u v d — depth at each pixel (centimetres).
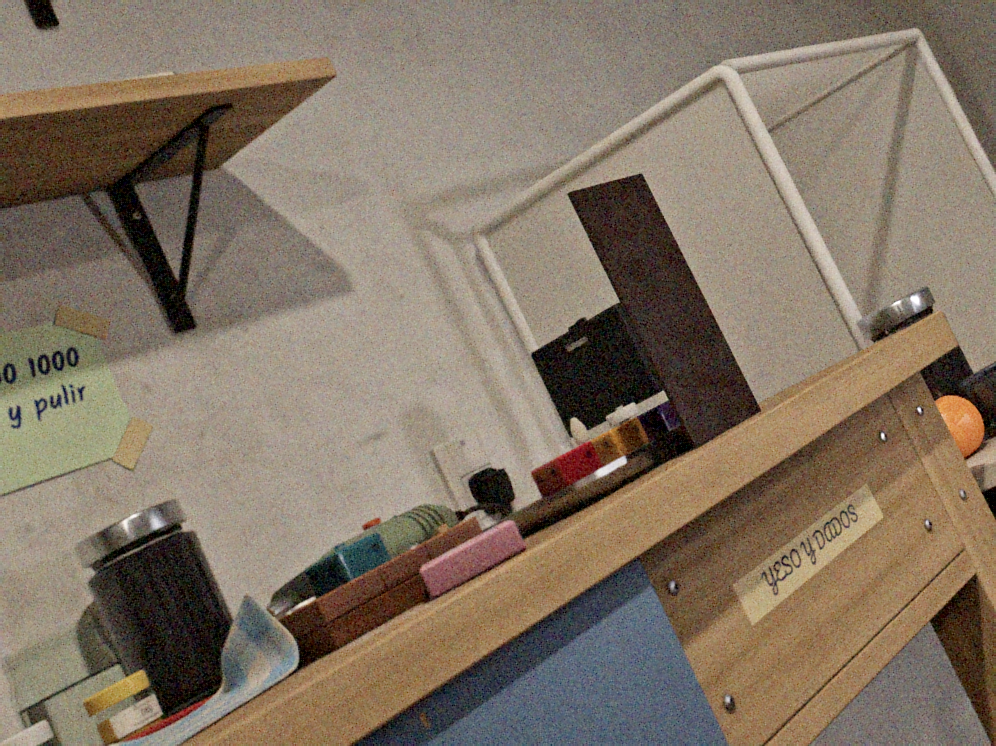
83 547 103.5
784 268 138.6
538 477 88.1
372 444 135.8
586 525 69.9
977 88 282.0
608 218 90.1
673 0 212.8
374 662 57.8
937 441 103.5
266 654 71.8
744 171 139.3
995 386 120.7
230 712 64.1
